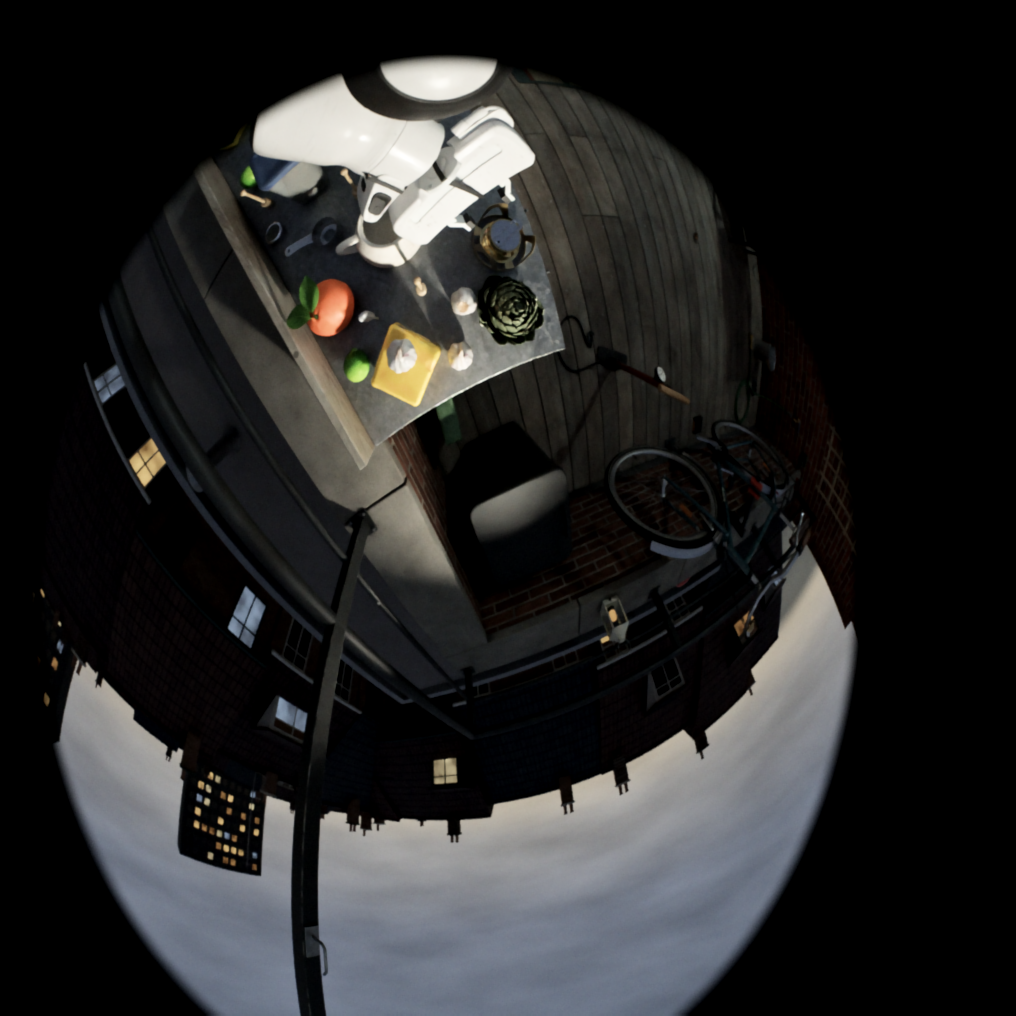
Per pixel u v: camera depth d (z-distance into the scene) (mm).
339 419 395
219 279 183
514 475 936
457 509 1581
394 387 363
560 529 1008
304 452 596
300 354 299
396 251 223
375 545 840
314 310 250
